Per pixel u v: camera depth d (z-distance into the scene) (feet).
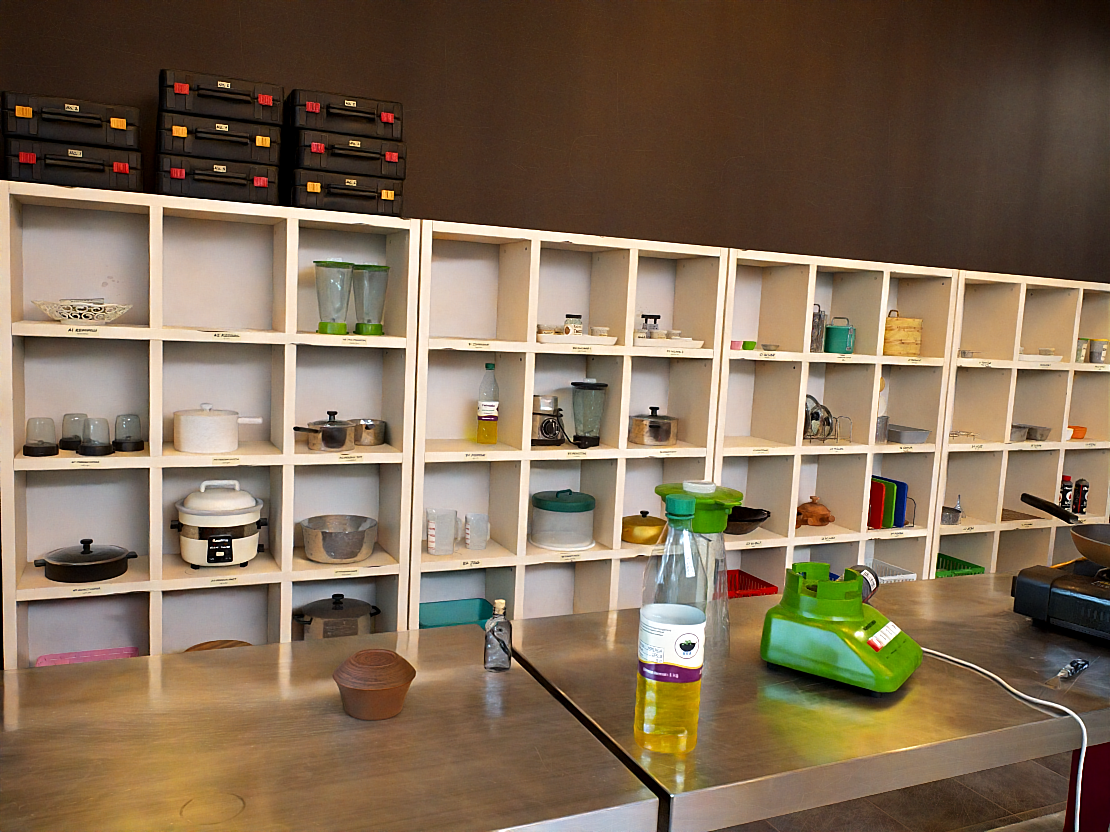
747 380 13.522
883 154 14.091
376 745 3.552
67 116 8.522
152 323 9.168
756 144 13.117
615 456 11.559
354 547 10.371
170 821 2.965
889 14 13.804
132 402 10.133
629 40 12.098
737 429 13.558
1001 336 14.484
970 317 15.020
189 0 9.903
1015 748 4.039
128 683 4.002
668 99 12.445
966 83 14.604
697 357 11.879
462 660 4.463
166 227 10.055
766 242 13.399
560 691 4.159
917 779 3.805
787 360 12.484
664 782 3.380
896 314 14.534
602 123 12.087
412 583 10.647
